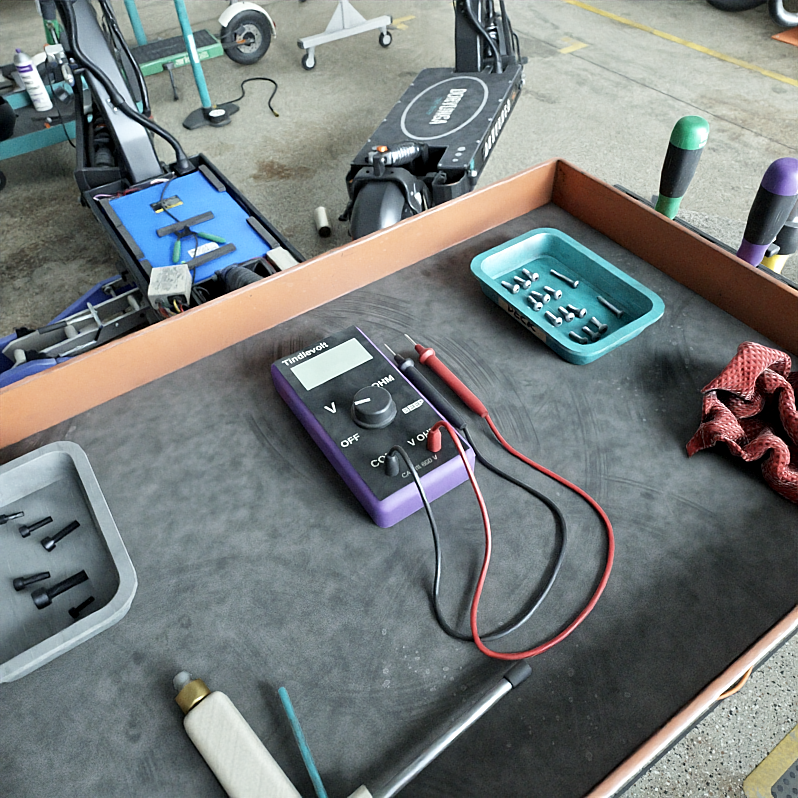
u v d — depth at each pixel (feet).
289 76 9.842
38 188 7.913
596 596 1.332
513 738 1.173
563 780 1.126
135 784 1.148
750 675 3.826
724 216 6.952
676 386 1.722
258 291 1.836
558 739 1.169
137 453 1.643
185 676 1.223
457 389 1.698
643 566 1.385
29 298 6.482
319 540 1.457
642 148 7.982
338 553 1.434
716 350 1.805
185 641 1.315
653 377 1.746
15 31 11.628
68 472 1.583
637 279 2.024
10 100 8.306
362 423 1.518
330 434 1.516
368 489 1.417
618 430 1.631
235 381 1.798
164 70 9.251
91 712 1.231
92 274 6.707
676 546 1.413
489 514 1.484
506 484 1.537
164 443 1.661
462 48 7.393
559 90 9.154
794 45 9.864
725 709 3.710
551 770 1.137
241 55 9.991
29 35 11.464
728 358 1.782
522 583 1.370
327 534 1.466
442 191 5.887
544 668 1.252
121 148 5.898
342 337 1.736
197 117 8.919
